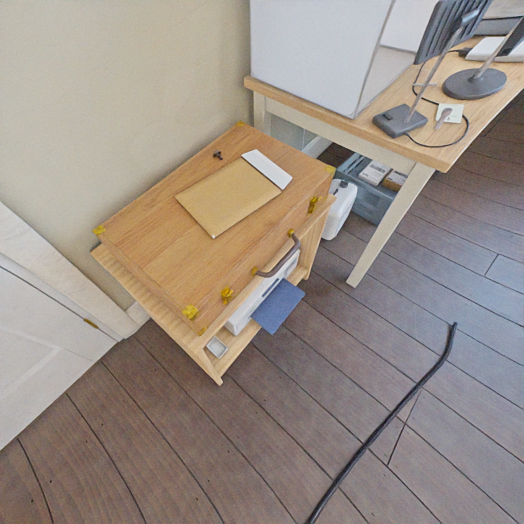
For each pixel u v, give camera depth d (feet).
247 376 3.857
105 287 3.332
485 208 5.082
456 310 4.197
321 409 3.628
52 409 3.800
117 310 3.627
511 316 4.146
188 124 2.951
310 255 3.950
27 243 2.302
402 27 3.055
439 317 4.154
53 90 1.960
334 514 3.190
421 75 2.918
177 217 2.419
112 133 2.397
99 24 1.975
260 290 3.602
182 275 2.130
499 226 4.885
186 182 2.625
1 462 3.613
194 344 2.288
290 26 2.496
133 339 4.189
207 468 3.392
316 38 2.416
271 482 3.307
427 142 2.444
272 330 3.713
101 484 3.405
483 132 6.022
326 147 6.058
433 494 3.277
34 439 3.669
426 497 3.265
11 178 2.049
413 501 3.247
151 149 2.770
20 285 2.542
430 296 4.316
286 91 2.911
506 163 5.564
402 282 4.448
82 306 3.172
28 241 2.298
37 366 3.275
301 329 4.142
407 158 2.598
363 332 4.084
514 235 4.787
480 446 3.465
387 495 3.255
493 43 2.927
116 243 2.309
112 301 3.470
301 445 3.455
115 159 2.542
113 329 3.846
